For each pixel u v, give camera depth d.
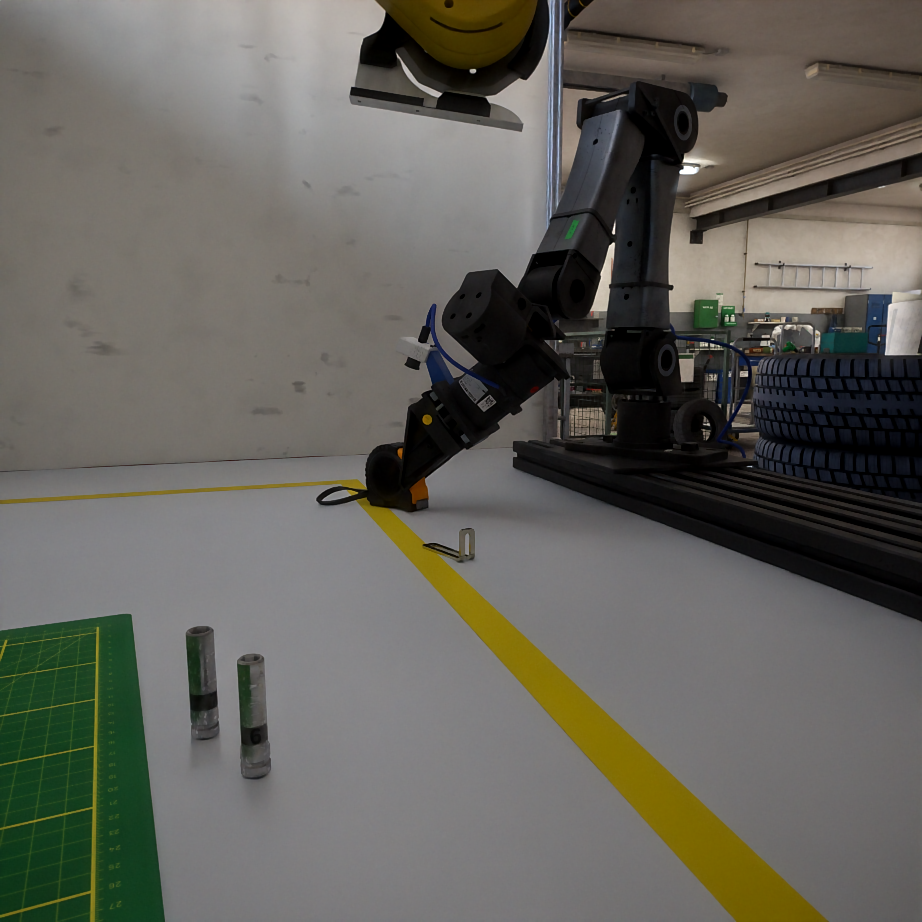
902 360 1.693
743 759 0.325
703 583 0.569
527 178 1.304
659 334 0.887
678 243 12.305
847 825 0.279
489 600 0.532
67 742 0.336
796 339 13.253
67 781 0.306
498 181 1.292
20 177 1.070
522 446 1.089
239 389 1.209
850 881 0.250
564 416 6.476
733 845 0.268
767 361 1.998
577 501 0.877
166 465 1.168
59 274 1.104
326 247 1.215
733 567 0.610
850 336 8.702
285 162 1.182
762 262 12.822
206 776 0.314
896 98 7.610
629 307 0.877
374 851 0.266
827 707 0.371
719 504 0.674
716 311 12.526
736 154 9.776
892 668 0.416
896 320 1.943
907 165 8.559
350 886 0.249
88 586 0.568
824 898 0.242
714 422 6.460
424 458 0.805
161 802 0.296
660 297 0.875
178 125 1.124
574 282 0.789
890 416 1.712
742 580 0.575
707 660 0.428
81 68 1.077
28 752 0.328
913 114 8.134
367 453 1.289
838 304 13.406
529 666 0.420
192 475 1.073
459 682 0.401
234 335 1.195
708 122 8.389
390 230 1.247
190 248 1.154
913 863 0.259
